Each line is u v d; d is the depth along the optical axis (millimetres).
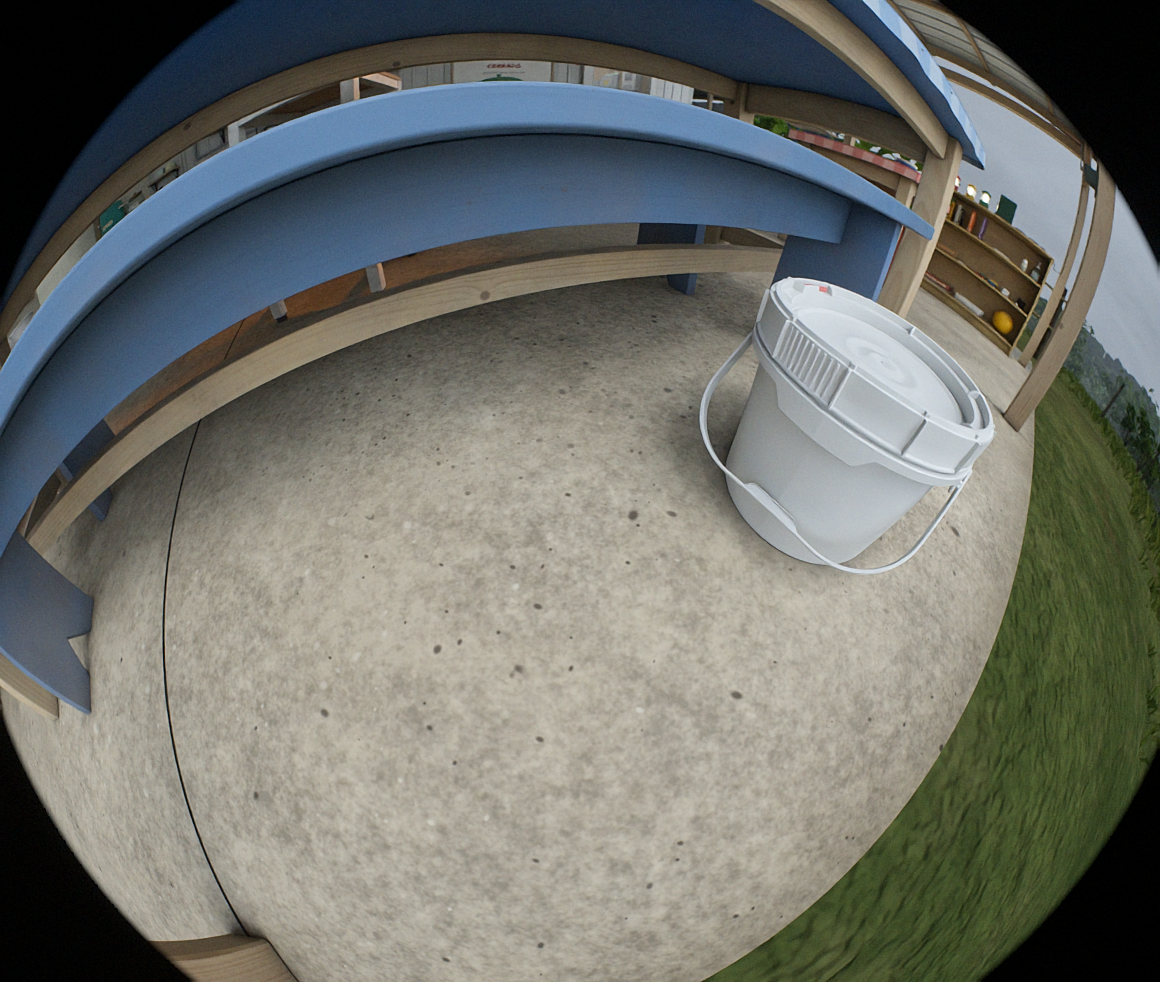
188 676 287
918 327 1188
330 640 358
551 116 147
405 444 542
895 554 463
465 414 585
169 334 171
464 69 1818
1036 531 512
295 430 558
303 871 189
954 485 272
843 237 509
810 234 475
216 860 147
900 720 317
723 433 588
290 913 143
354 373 659
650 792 293
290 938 115
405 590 405
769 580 435
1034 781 198
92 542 353
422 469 513
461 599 405
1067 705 259
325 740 291
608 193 312
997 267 1376
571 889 229
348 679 336
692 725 334
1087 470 891
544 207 298
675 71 507
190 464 503
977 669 340
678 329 796
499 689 349
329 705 315
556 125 155
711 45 333
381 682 339
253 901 131
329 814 242
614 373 668
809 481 363
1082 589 429
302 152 97
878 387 243
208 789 208
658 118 169
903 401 234
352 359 692
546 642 382
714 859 246
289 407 598
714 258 716
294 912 146
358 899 186
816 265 597
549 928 199
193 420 390
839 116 438
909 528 494
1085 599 408
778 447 381
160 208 59
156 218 61
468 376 648
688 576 436
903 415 238
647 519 481
